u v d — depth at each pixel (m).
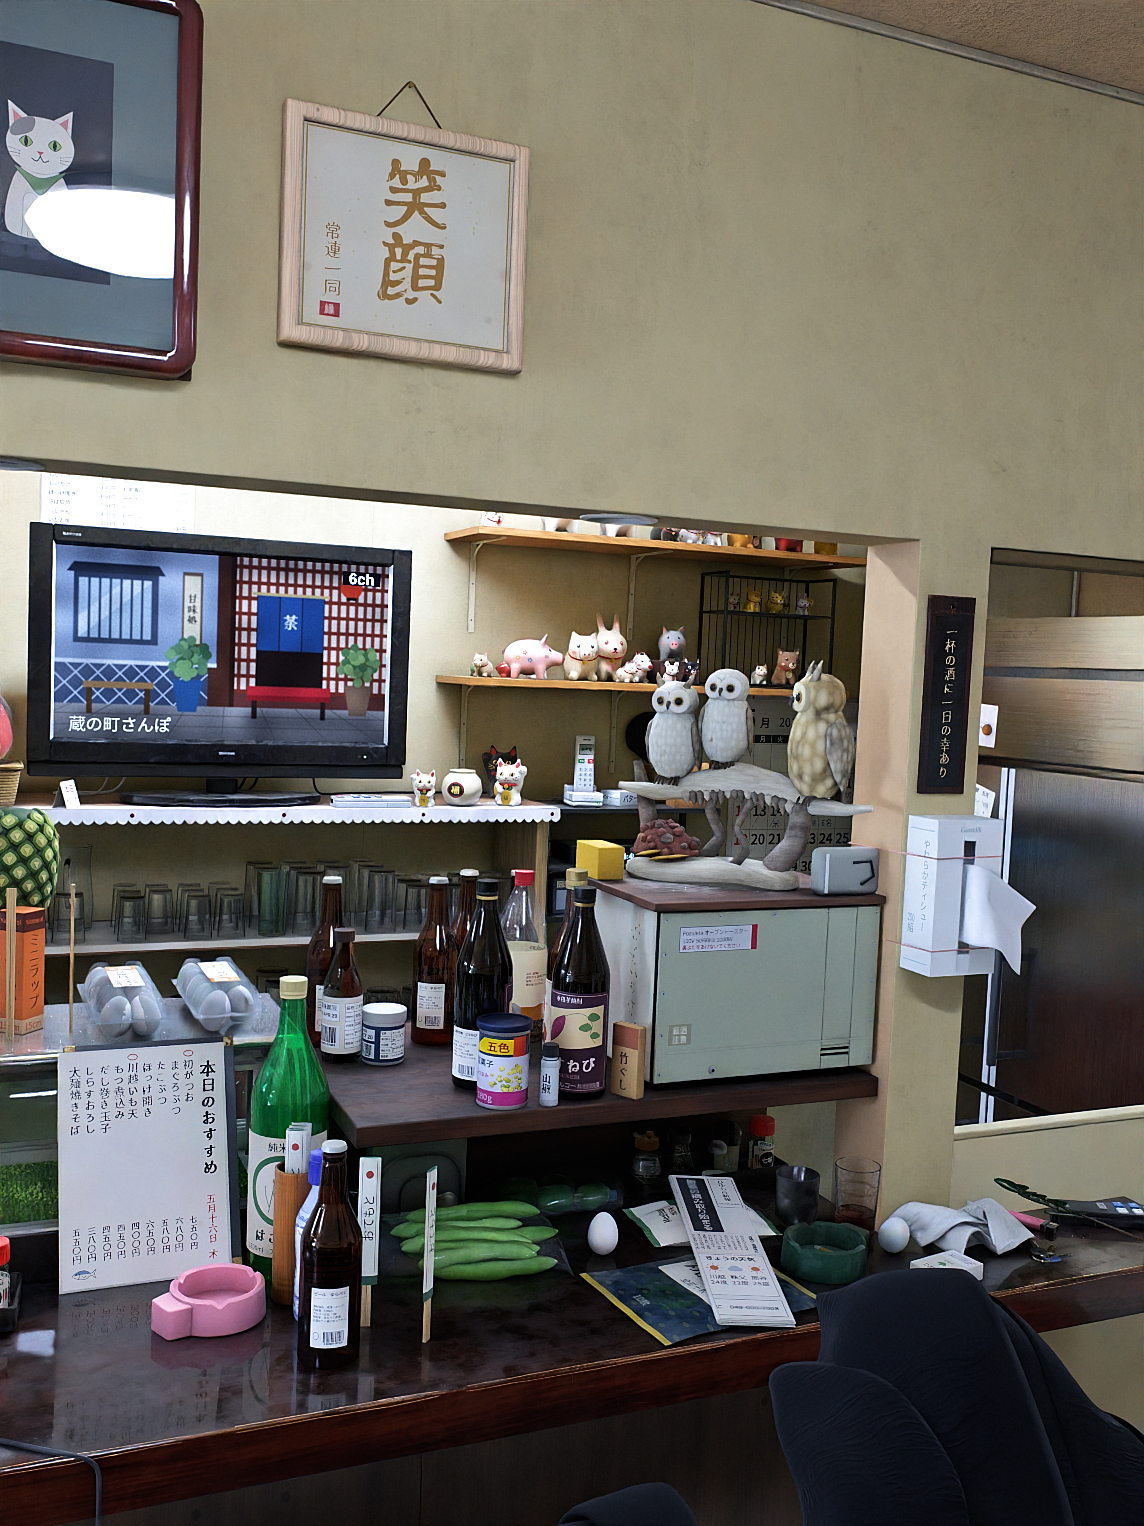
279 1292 1.773
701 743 2.122
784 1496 2.044
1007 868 3.132
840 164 1.911
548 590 3.568
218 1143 1.900
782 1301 1.807
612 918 2.072
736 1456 2.004
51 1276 1.815
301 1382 1.584
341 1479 1.765
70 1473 1.418
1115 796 2.840
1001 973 3.082
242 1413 1.514
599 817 3.680
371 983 3.467
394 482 1.699
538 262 1.749
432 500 1.777
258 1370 1.607
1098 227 2.097
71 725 2.882
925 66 1.952
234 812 2.940
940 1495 1.333
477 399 1.732
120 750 2.915
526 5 1.715
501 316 1.718
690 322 1.840
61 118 1.492
